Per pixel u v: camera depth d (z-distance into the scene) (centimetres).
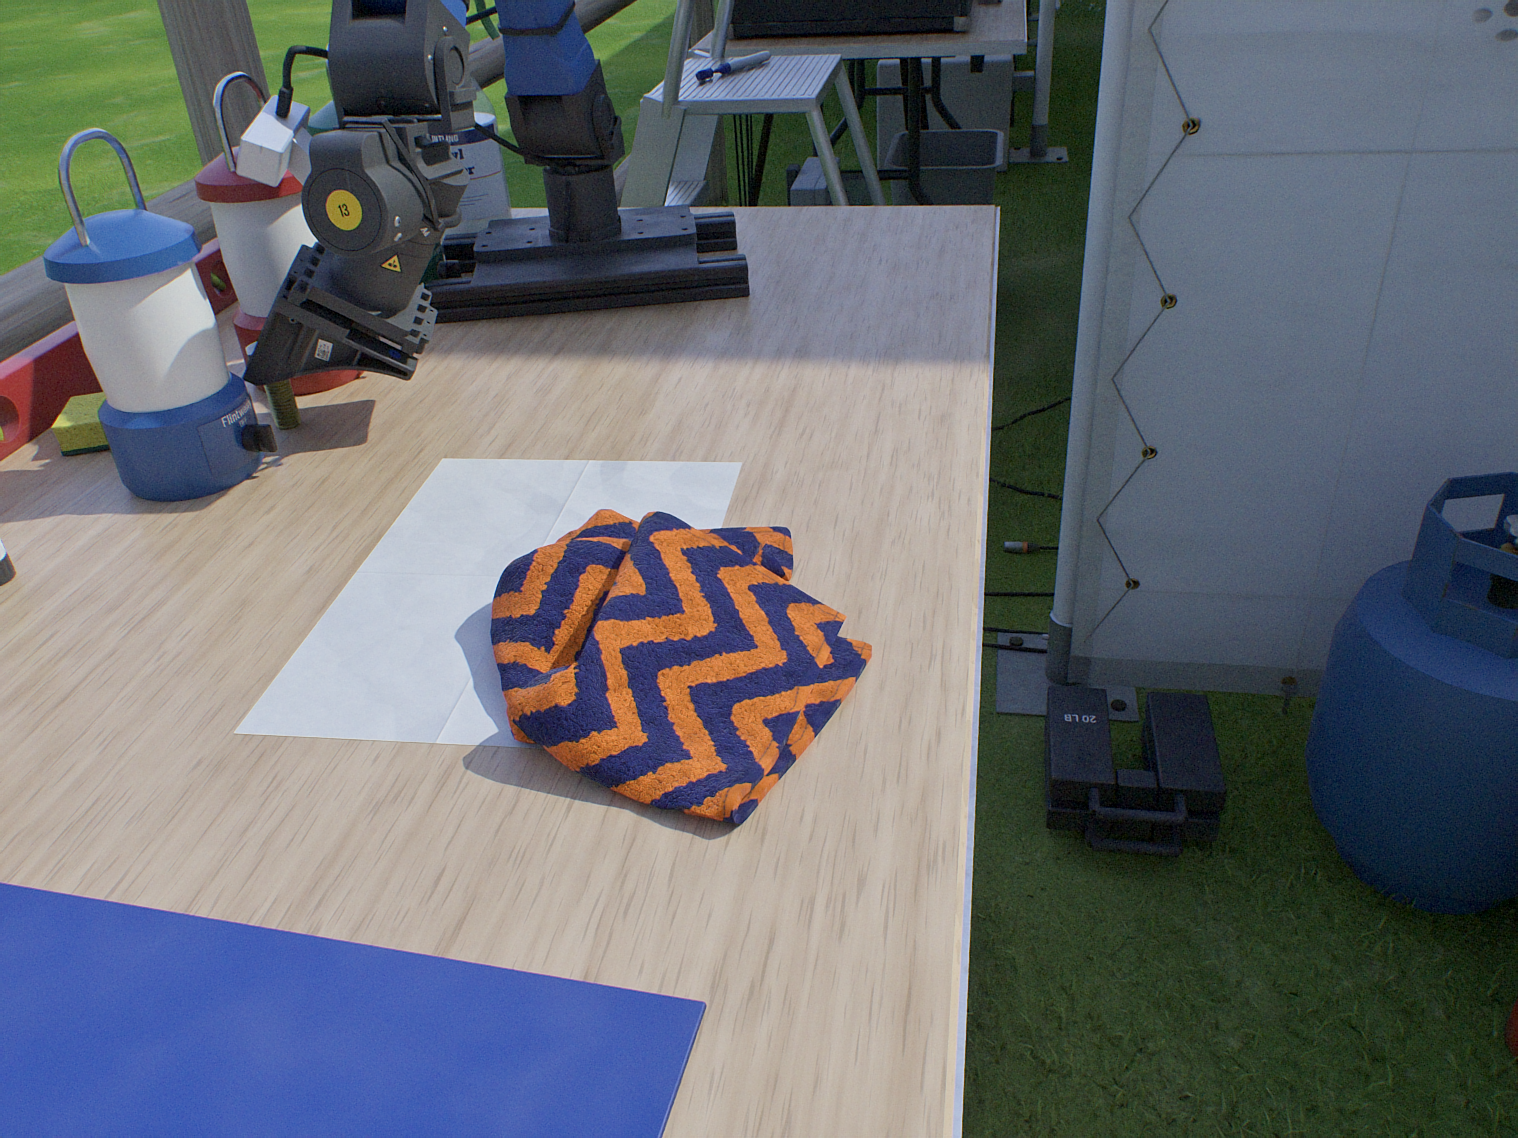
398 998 46.5
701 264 108.5
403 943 49.2
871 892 50.1
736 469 81.9
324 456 87.1
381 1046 44.8
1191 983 137.2
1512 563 120.4
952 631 65.1
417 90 77.2
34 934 50.3
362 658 65.9
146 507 82.0
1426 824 132.3
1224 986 136.7
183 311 78.1
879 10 226.8
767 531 73.8
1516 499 134.5
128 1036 45.8
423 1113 42.4
